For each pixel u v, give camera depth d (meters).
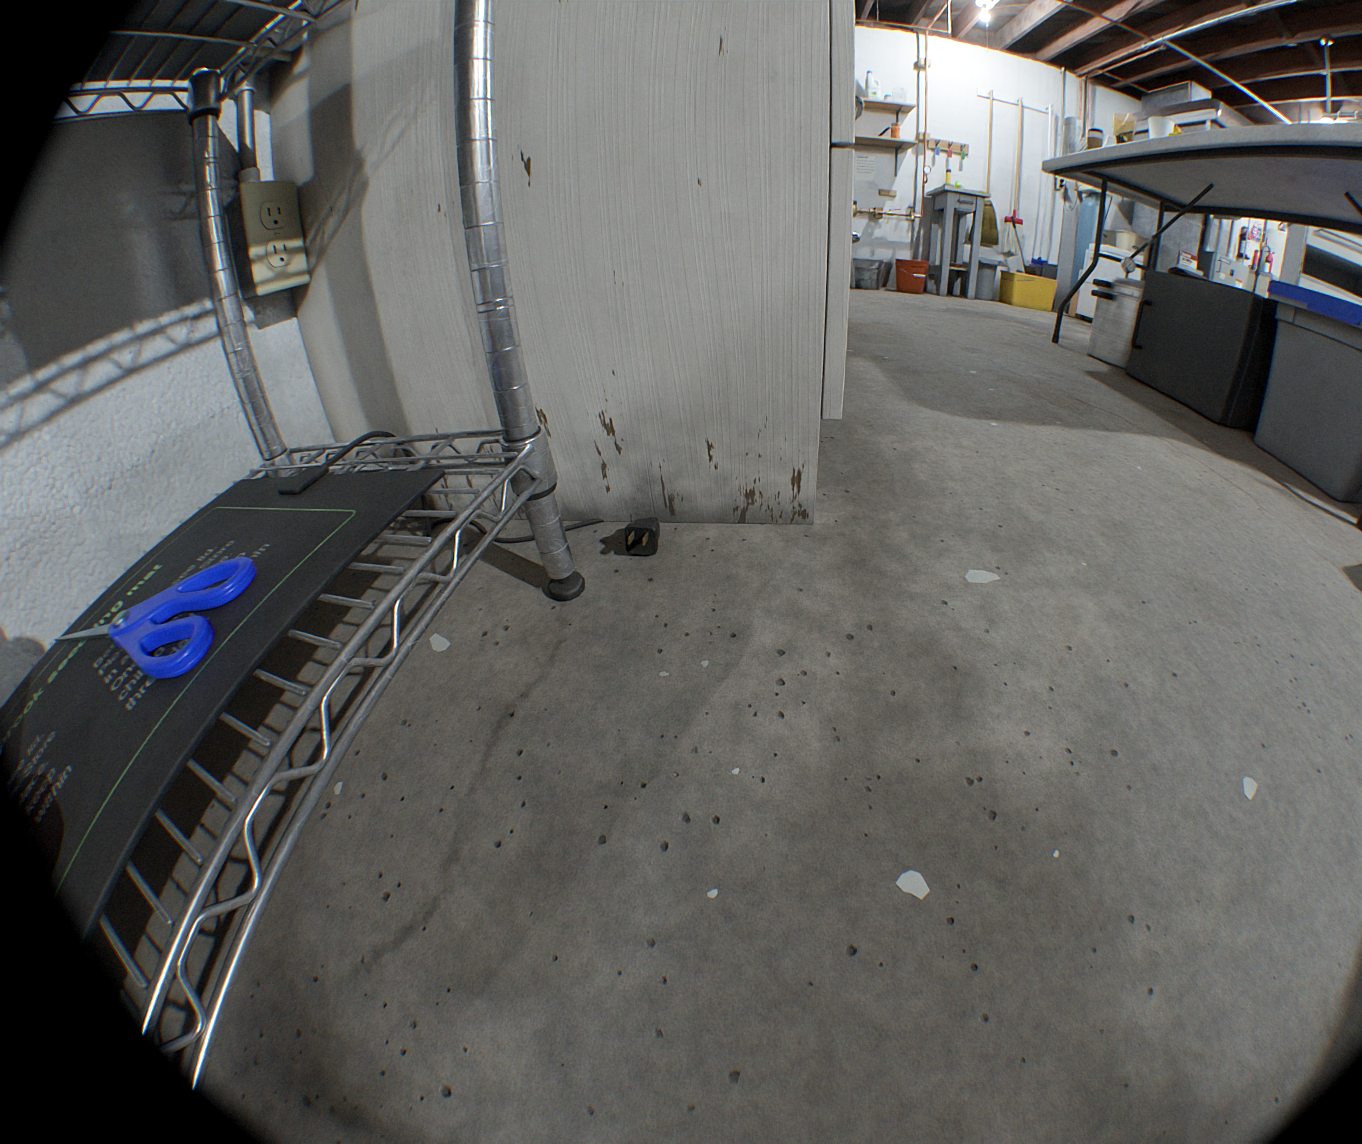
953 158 2.768
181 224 0.137
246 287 0.223
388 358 0.339
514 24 0.191
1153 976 0.092
